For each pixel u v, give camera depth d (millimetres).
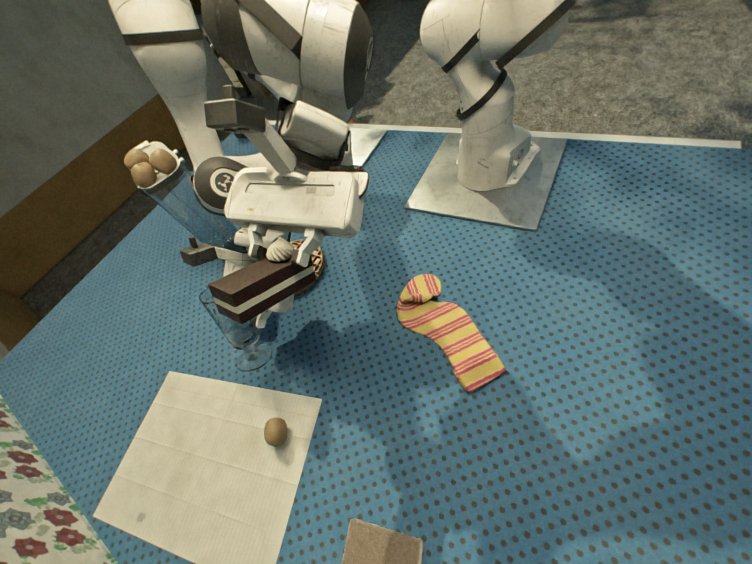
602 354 539
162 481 624
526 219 722
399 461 534
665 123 1900
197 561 531
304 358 690
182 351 794
